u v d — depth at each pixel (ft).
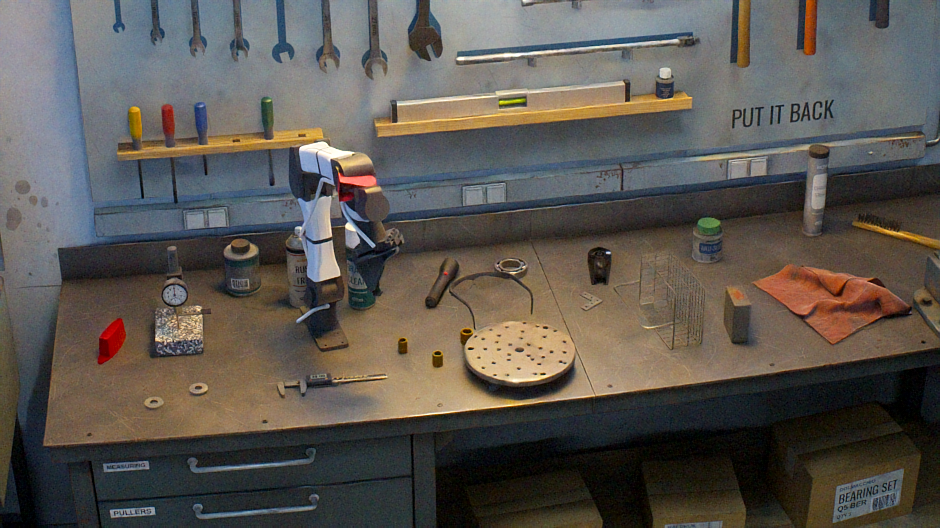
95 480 11.158
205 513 11.340
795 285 12.372
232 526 11.402
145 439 10.937
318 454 11.249
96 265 13.058
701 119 13.215
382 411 11.143
